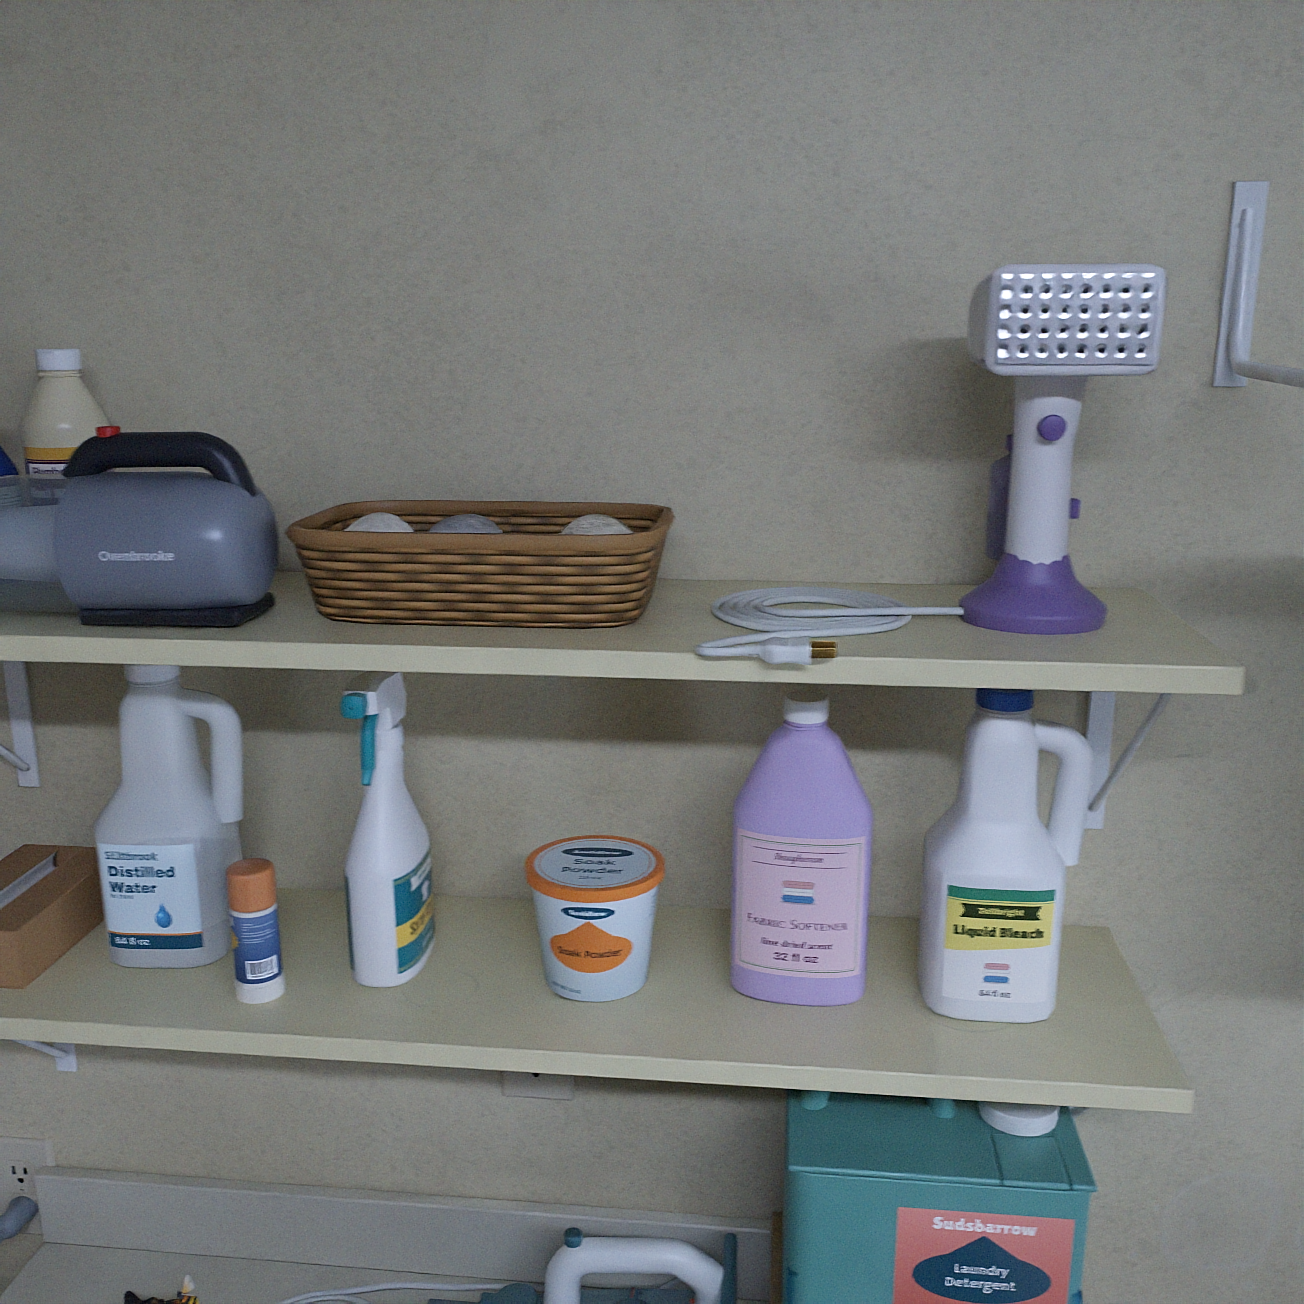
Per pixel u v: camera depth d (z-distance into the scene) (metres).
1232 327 0.971
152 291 1.070
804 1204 0.982
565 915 0.965
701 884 1.149
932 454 1.031
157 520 0.876
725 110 0.984
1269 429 0.998
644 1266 1.087
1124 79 0.948
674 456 1.055
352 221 1.037
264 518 0.923
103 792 1.194
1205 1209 1.173
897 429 1.030
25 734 1.181
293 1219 1.265
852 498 1.048
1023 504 0.893
